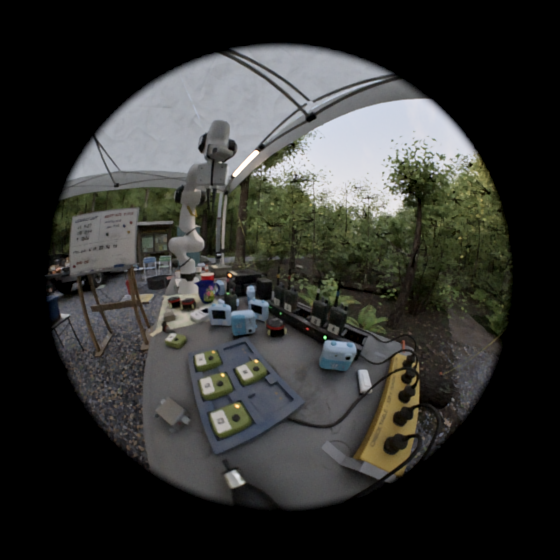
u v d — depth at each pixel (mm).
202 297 596
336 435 111
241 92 291
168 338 297
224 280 1127
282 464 68
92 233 383
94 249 429
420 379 410
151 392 130
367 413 138
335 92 202
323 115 363
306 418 155
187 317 469
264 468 59
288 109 421
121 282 2498
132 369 523
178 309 519
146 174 705
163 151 628
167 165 819
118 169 400
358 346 302
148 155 556
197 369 224
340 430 119
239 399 178
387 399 134
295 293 516
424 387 350
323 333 382
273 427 138
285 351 357
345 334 368
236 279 747
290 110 427
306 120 381
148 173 742
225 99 339
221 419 123
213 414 128
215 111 443
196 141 730
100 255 492
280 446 101
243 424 123
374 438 71
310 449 92
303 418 156
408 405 99
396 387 153
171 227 4487
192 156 881
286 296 541
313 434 121
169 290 743
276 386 226
